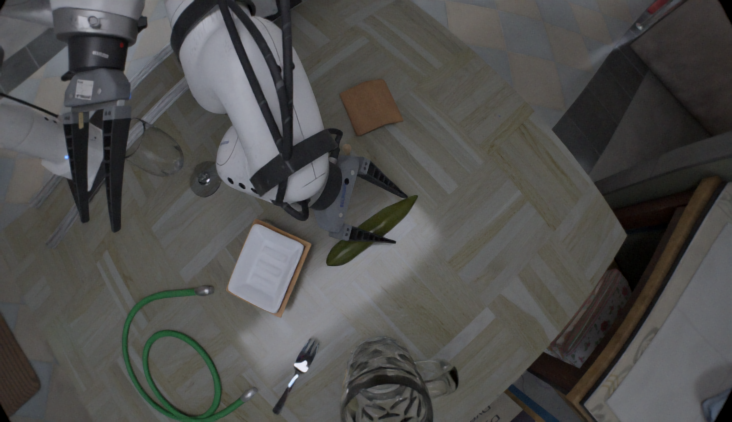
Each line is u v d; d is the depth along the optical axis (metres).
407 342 0.500
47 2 0.213
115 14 0.200
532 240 0.525
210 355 0.494
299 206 0.352
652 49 1.400
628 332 0.492
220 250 0.524
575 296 0.507
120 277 0.514
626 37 1.532
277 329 0.504
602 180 1.130
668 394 0.446
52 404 1.168
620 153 1.387
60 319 0.495
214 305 0.509
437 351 0.497
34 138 0.365
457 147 0.551
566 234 0.526
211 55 0.220
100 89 0.214
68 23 0.182
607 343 0.549
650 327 0.471
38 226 0.530
